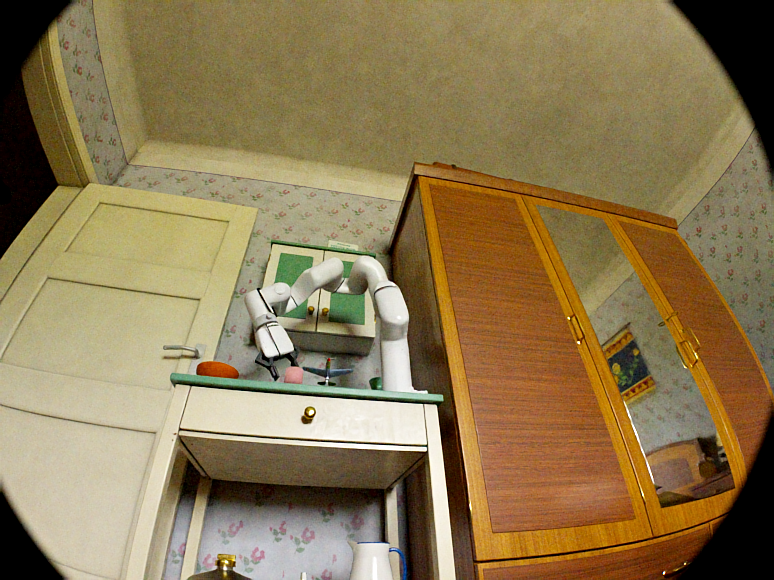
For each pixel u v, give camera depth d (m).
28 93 1.473
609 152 2.554
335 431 0.932
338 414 0.962
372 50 2.061
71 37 1.483
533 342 1.251
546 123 2.402
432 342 1.301
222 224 1.982
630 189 2.802
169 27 1.902
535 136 2.480
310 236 2.216
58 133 1.667
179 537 1.150
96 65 1.771
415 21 1.937
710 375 1.322
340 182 2.636
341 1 1.854
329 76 2.176
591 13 1.849
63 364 1.308
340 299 1.730
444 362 1.165
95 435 1.190
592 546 0.850
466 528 0.869
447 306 1.284
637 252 1.779
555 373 1.183
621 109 2.294
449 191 1.759
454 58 2.094
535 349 1.233
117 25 1.834
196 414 0.888
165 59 2.041
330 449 0.933
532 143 2.522
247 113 2.343
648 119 2.334
